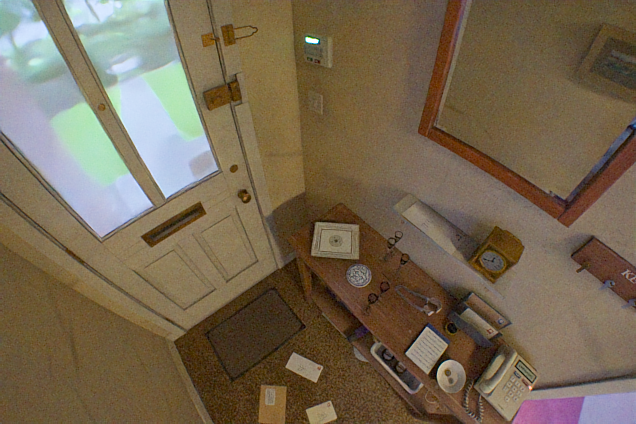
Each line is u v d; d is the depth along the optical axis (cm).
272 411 118.6
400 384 110.8
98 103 53.8
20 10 30.1
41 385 39.4
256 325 153.9
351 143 91.5
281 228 155.4
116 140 63.6
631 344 33.8
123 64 53.7
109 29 45.8
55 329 55.2
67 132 52.3
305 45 76.9
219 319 157.0
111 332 85.6
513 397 55.1
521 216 50.0
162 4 50.6
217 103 75.2
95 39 44.8
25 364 38.5
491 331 67.4
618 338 36.3
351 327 134.2
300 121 111.8
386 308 83.3
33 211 53.3
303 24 74.7
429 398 104.2
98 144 61.0
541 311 54.2
